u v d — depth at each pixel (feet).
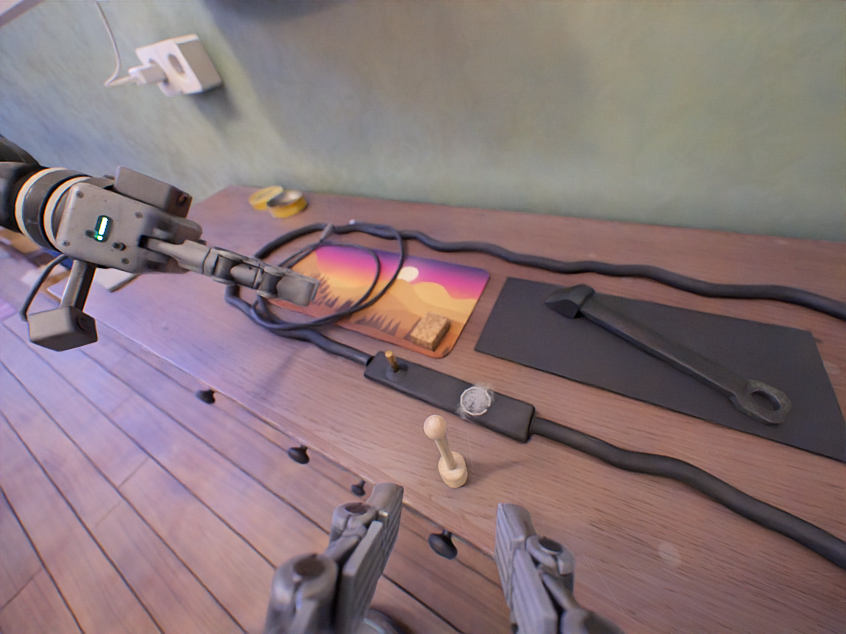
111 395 4.853
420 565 2.764
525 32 1.070
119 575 3.103
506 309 1.085
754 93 0.936
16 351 6.118
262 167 2.292
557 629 0.240
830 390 0.734
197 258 0.702
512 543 0.325
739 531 0.597
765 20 0.832
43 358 5.813
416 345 1.039
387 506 0.360
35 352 6.028
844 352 0.799
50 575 3.214
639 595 0.560
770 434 0.692
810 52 0.836
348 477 3.393
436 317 1.040
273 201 2.051
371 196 1.999
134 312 1.484
